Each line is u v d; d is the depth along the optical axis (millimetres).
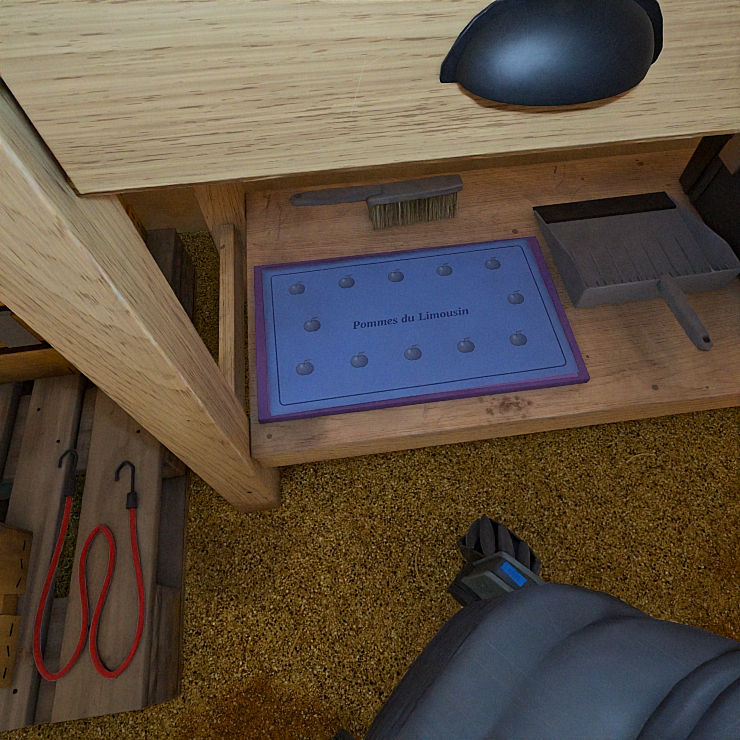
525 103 216
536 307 736
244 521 847
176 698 728
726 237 788
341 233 828
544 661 274
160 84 213
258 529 841
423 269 772
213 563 816
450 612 780
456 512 852
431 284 758
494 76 210
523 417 670
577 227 826
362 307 739
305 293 752
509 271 768
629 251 801
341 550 824
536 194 868
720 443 908
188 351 441
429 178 803
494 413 673
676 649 261
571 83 209
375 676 740
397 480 879
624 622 279
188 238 1150
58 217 254
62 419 783
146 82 211
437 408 677
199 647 759
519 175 891
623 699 250
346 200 780
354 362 695
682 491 867
